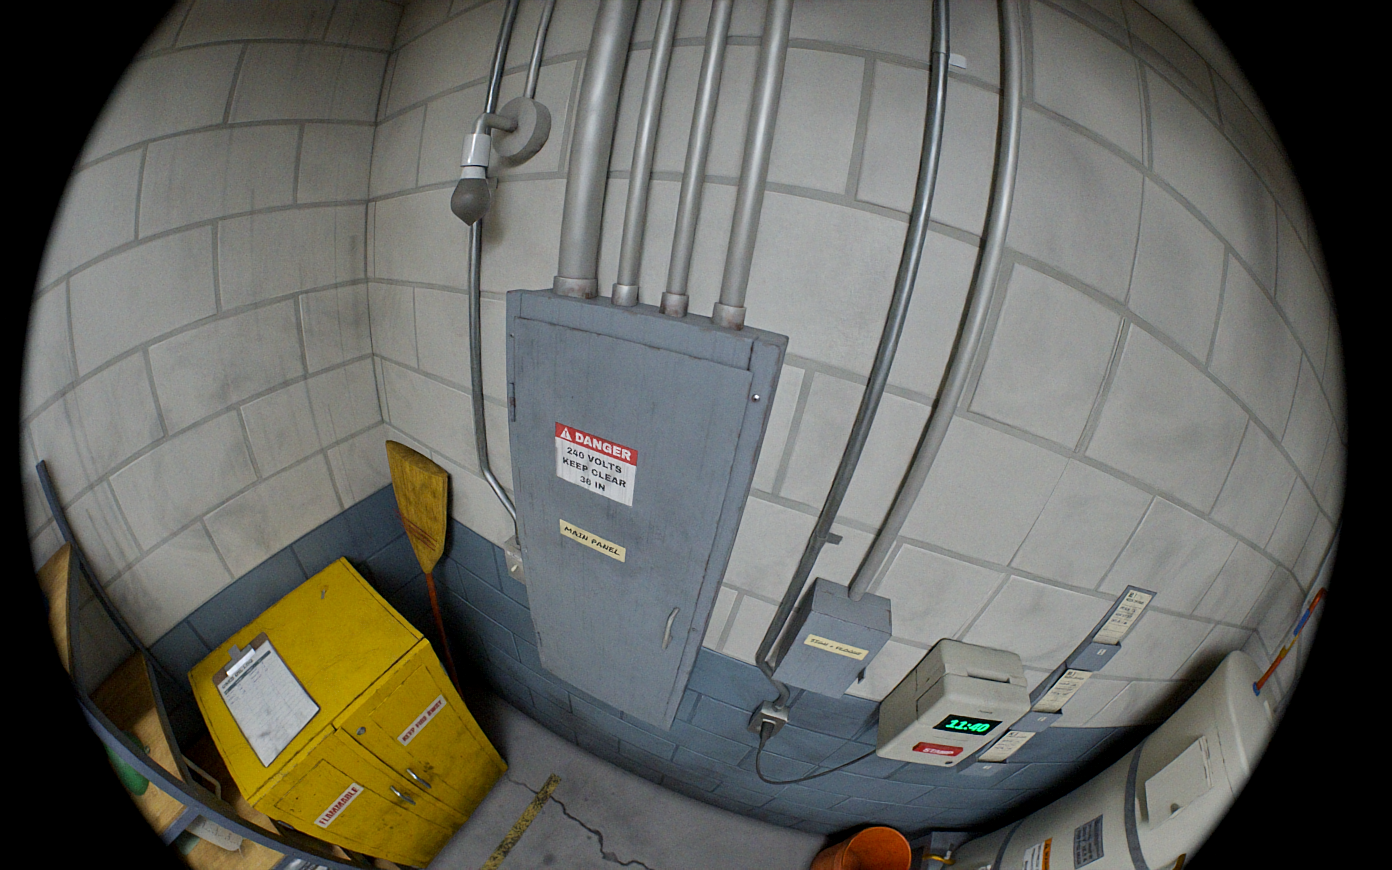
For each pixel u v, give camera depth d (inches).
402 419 35.02
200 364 15.45
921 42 10.28
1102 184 9.12
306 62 12.67
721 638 28.41
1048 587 16.85
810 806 37.48
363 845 16.60
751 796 40.87
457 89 19.32
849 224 15.48
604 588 24.51
